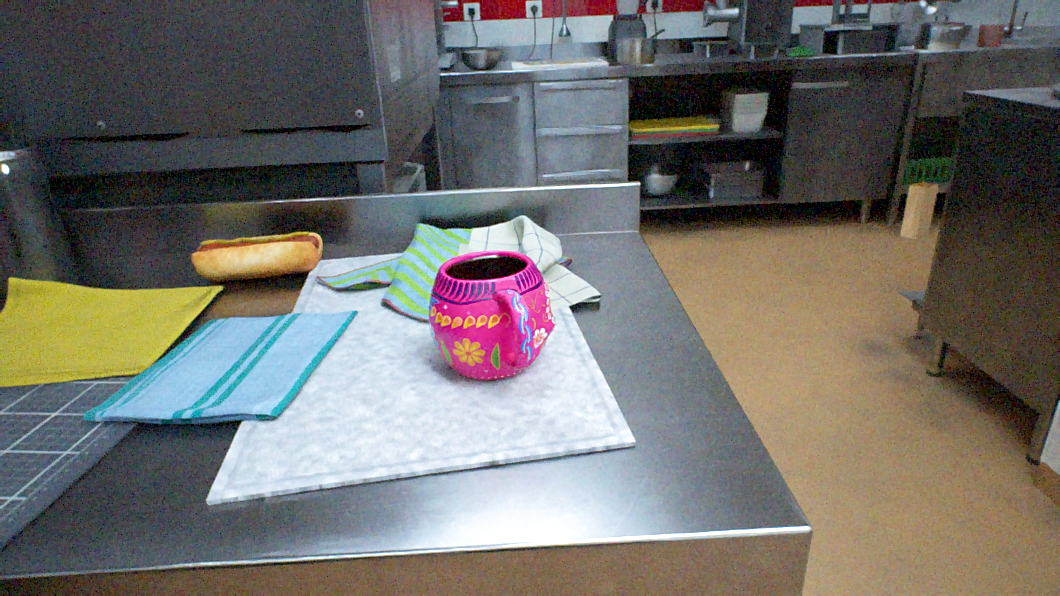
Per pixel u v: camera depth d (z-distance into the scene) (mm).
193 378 580
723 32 3646
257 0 822
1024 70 3113
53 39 830
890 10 3633
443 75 3016
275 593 398
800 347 2265
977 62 3090
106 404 546
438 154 1577
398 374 574
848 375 2085
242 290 782
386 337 642
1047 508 1517
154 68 849
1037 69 3113
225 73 854
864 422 1851
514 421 501
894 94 3148
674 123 3389
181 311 719
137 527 418
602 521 407
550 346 611
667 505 417
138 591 393
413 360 597
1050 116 1511
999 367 1716
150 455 488
